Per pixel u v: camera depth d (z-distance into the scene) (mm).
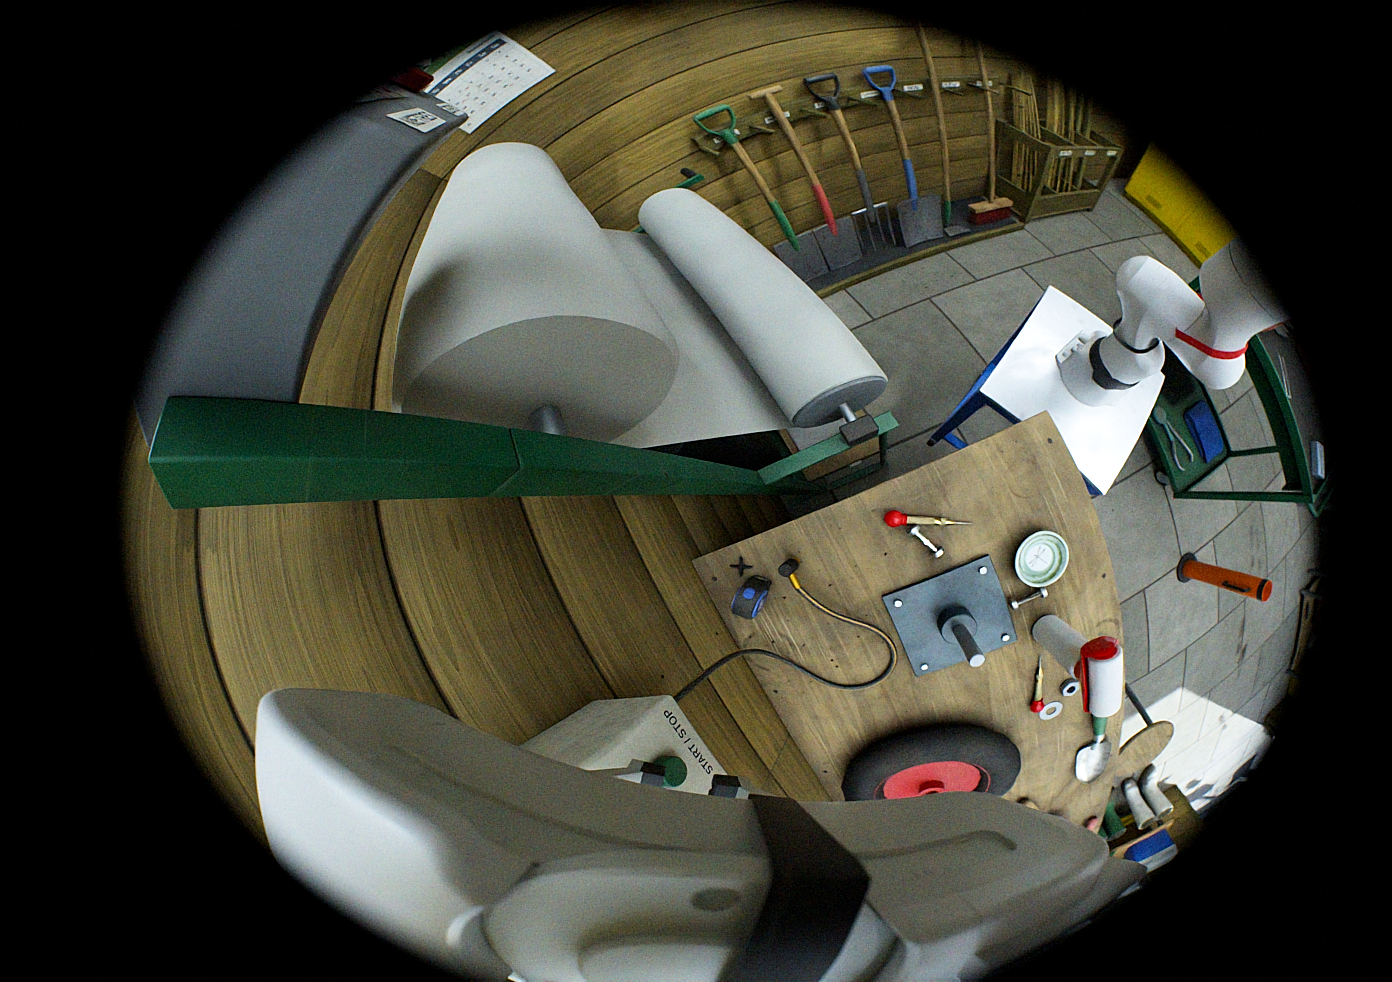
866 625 481
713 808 62
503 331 129
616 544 475
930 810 57
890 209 1029
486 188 152
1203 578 534
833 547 518
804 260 1191
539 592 328
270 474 52
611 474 225
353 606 158
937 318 1131
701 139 527
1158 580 760
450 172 347
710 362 496
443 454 118
